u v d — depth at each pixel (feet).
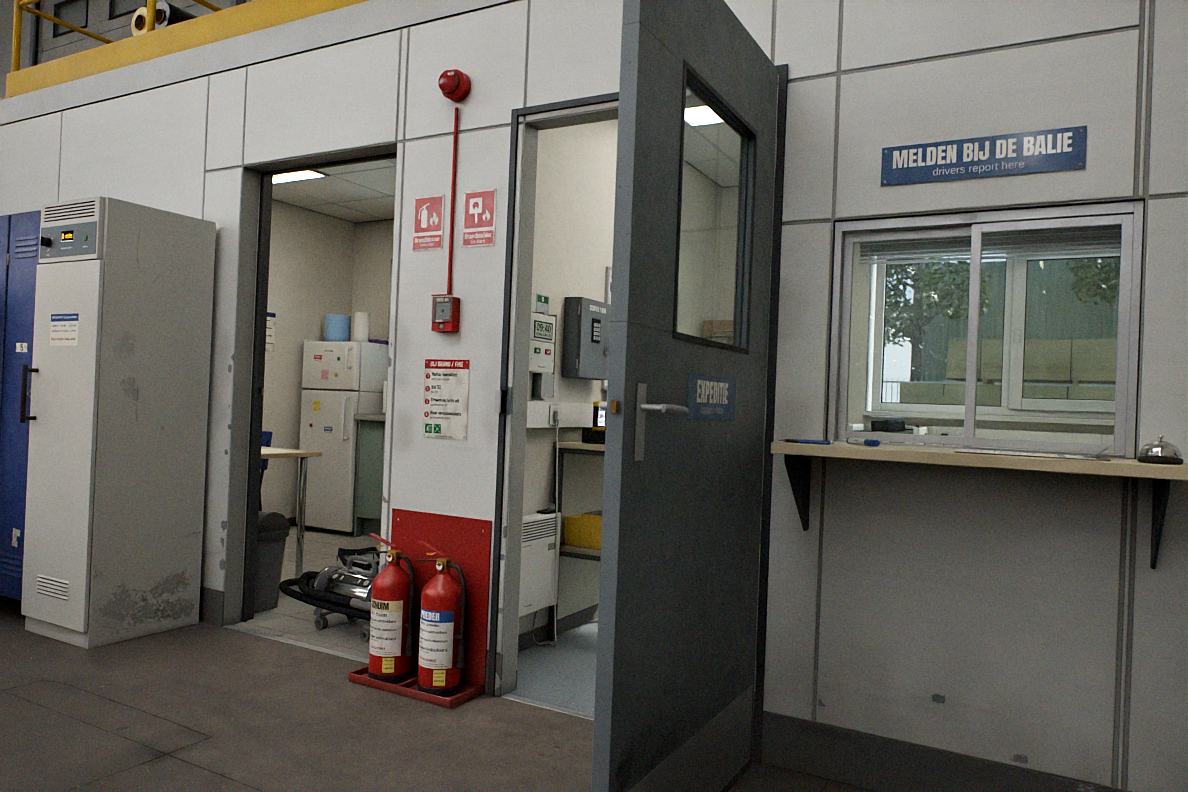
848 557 7.877
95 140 14.088
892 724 7.646
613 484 5.492
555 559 11.752
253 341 12.514
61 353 11.246
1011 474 7.225
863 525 7.818
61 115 14.626
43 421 11.417
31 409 11.571
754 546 7.995
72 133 14.432
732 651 7.529
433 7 10.541
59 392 11.245
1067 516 7.012
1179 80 6.711
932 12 7.639
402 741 8.389
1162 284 6.731
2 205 15.500
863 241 8.067
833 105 8.057
